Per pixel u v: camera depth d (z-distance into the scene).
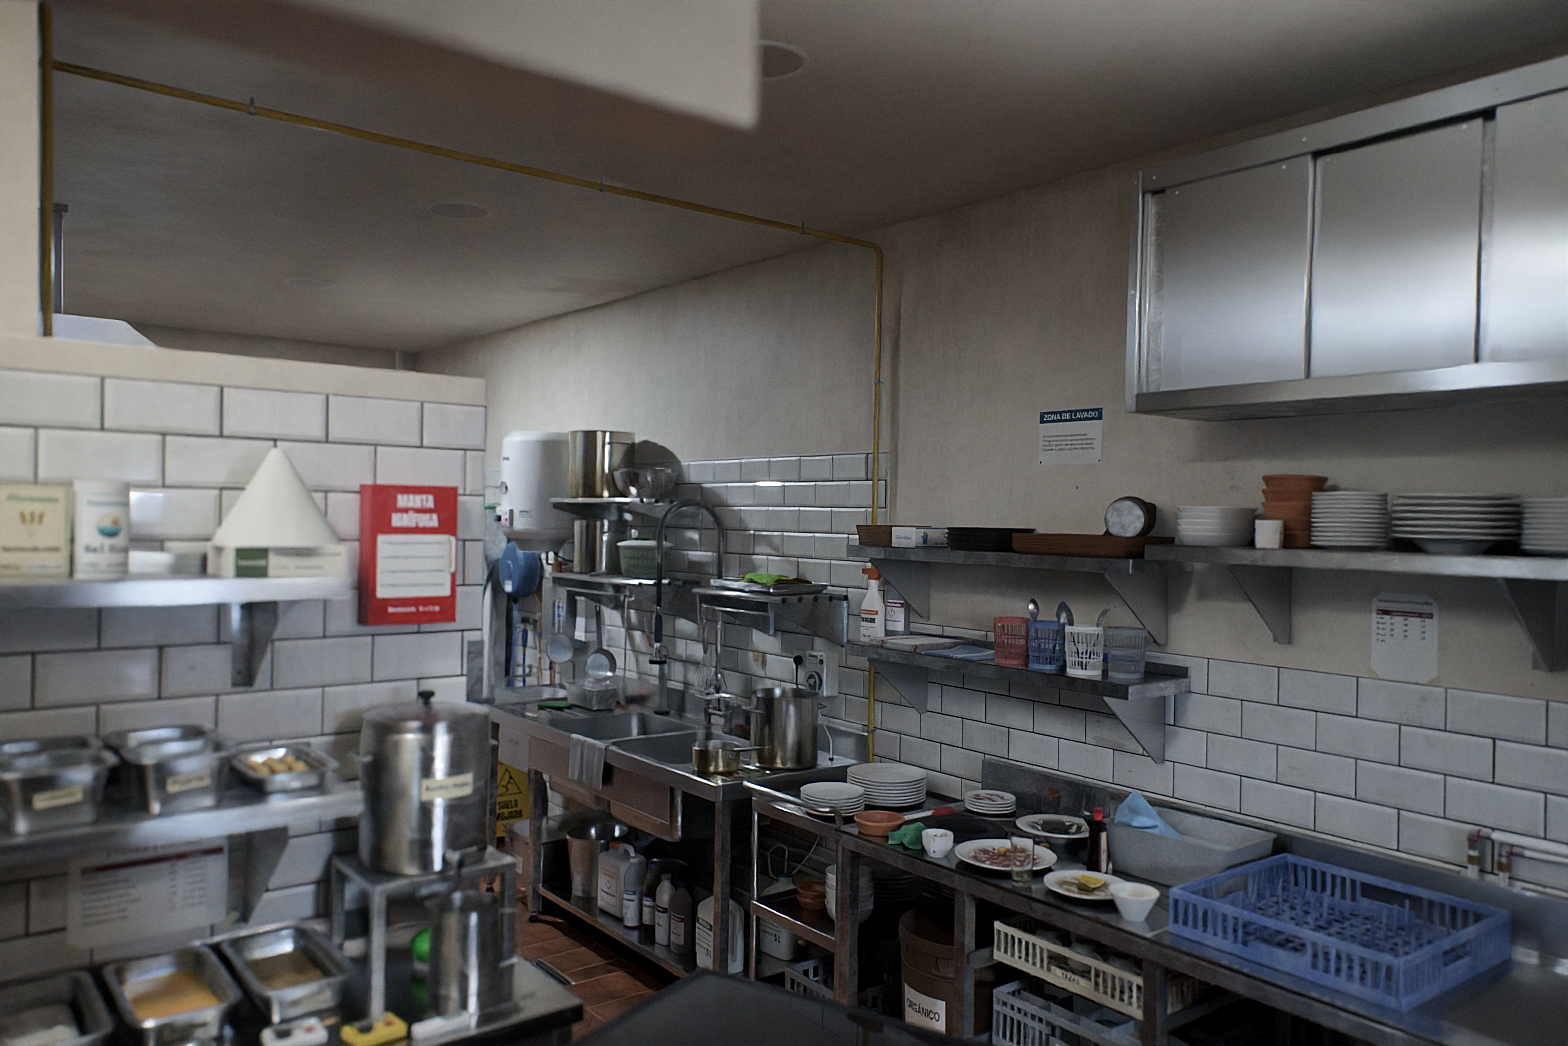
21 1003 2.072
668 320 5.470
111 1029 1.908
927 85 2.888
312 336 7.370
